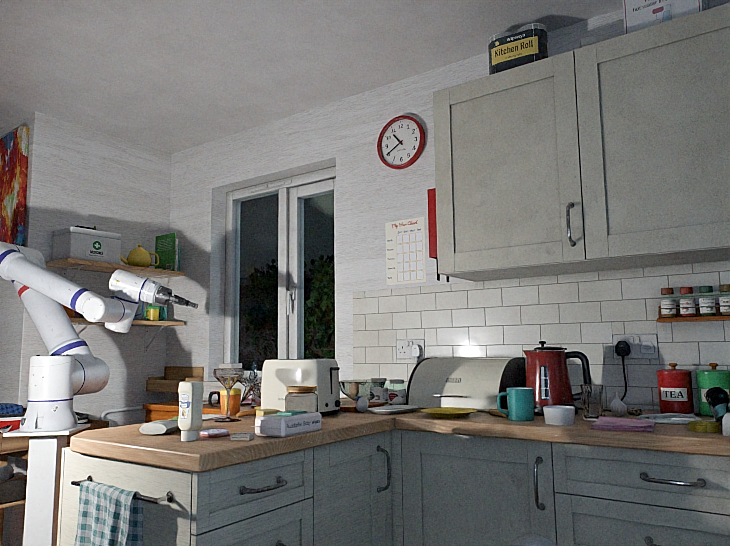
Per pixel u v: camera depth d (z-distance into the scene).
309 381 1.940
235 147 3.410
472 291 2.452
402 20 2.270
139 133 3.405
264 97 2.941
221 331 3.474
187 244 3.585
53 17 2.225
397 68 2.656
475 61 2.550
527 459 1.681
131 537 1.368
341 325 2.843
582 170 1.912
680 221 1.740
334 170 3.102
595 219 1.874
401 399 2.186
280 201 3.313
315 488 1.621
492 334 2.383
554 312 2.246
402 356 2.617
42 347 3.011
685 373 1.885
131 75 2.693
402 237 2.683
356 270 2.820
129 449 1.412
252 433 1.468
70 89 2.830
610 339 2.121
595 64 1.919
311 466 1.614
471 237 2.128
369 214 2.806
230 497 1.384
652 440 1.465
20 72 2.656
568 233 1.877
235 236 3.548
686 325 1.986
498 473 1.734
